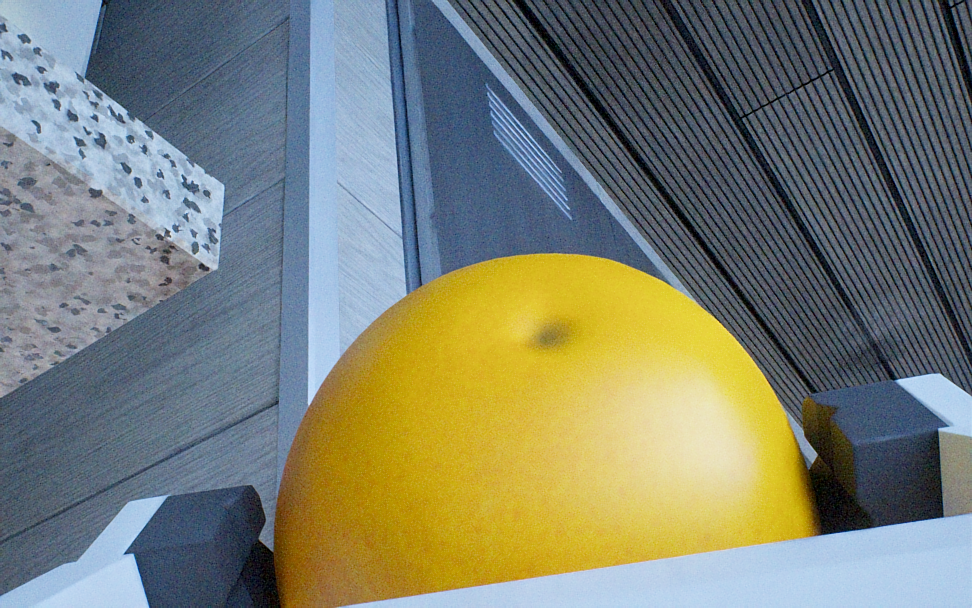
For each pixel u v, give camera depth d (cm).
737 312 186.0
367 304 74.0
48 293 24.1
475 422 9.0
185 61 98.8
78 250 23.0
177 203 23.7
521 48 132.8
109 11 119.0
